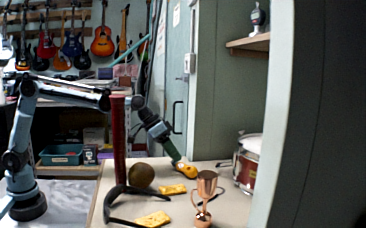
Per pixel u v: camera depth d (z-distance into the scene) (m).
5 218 0.599
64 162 1.508
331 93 0.313
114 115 0.531
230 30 0.743
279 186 0.328
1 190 0.761
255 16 0.634
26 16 3.078
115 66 3.099
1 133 1.137
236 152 0.615
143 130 3.068
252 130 0.844
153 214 0.477
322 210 0.372
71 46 3.101
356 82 0.323
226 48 0.754
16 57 2.927
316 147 0.329
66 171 1.479
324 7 0.280
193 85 0.788
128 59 3.466
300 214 0.358
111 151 1.669
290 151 0.317
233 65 0.772
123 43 3.322
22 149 0.619
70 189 0.856
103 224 0.441
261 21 0.620
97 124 1.994
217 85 0.776
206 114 0.791
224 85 0.781
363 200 0.410
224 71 0.770
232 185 0.637
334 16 0.286
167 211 0.506
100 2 3.319
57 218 0.659
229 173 0.718
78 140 1.779
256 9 0.625
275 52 0.323
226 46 0.741
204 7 0.708
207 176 0.457
